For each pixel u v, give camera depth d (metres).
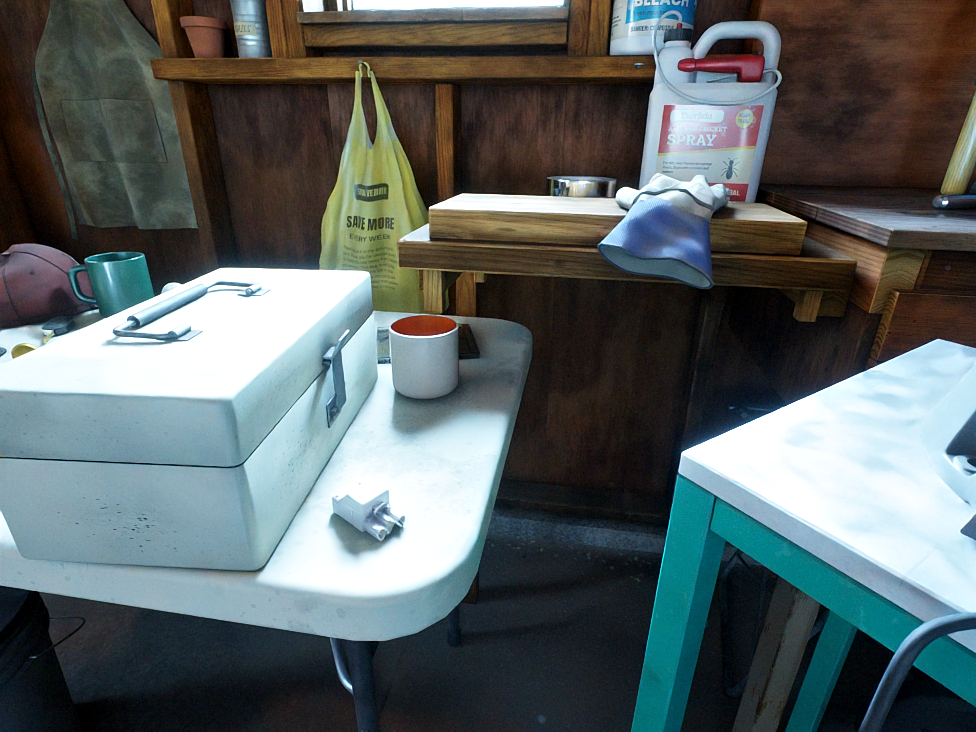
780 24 0.960
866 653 1.162
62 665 1.112
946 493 0.282
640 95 1.124
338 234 1.151
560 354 1.384
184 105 1.197
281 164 1.304
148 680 1.084
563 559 1.407
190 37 1.131
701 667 1.126
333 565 0.383
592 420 1.445
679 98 0.884
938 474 0.297
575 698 1.061
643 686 0.395
